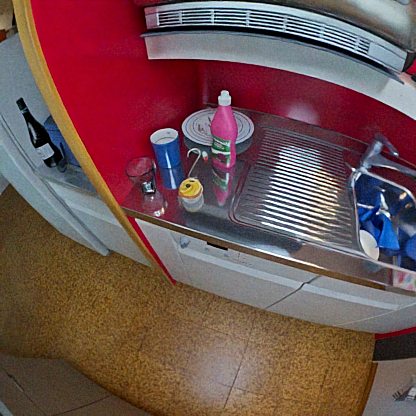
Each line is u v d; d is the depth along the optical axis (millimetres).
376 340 946
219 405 852
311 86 613
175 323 1141
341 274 407
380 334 928
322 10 177
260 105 761
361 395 748
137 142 522
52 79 230
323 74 328
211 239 486
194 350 1048
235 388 910
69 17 185
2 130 469
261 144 675
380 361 799
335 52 241
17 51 365
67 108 283
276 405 826
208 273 810
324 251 438
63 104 273
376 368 792
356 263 414
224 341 1074
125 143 475
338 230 478
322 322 956
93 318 1140
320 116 693
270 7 215
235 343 1065
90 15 219
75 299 1205
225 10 242
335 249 444
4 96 417
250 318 1146
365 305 568
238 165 601
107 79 341
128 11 289
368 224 535
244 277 698
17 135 543
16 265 1325
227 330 1112
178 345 1065
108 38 289
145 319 1153
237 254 553
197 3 240
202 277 899
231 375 957
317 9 179
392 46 168
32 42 158
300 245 450
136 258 1196
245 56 361
